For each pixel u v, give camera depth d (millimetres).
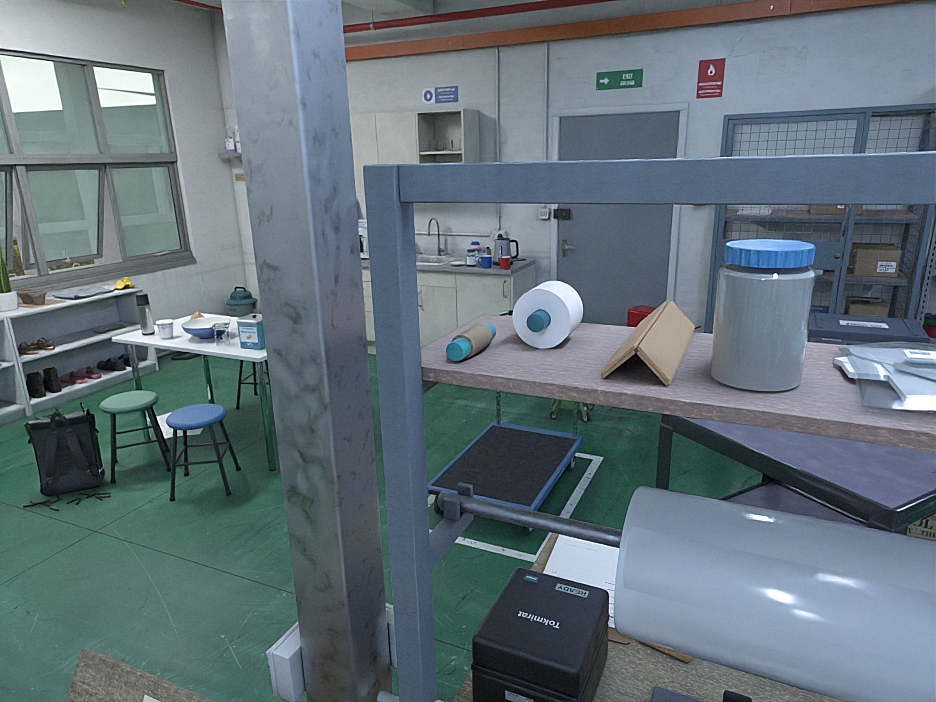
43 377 5279
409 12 5339
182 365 5947
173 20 6081
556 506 3431
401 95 5827
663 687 1194
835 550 735
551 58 5192
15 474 3954
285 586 2851
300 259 781
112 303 5753
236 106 758
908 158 505
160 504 3559
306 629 968
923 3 4159
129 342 4040
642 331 773
